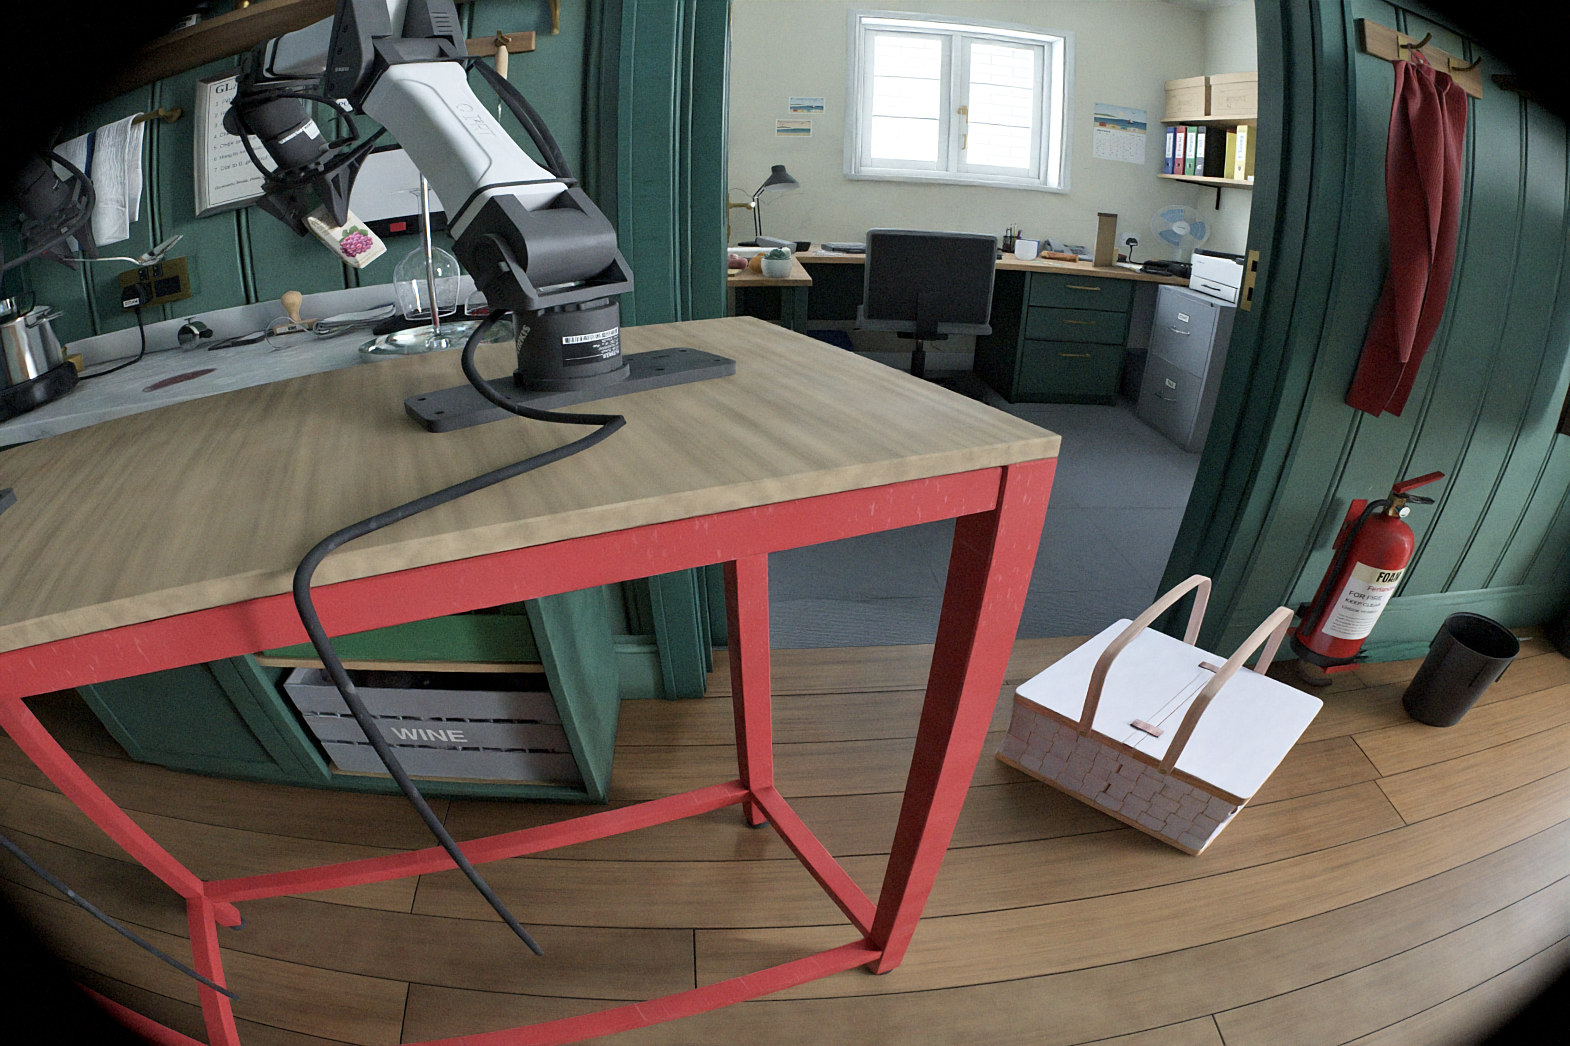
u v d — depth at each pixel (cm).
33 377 67.1
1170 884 104.0
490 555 32.1
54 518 31.5
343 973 81.1
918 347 304.3
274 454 39.2
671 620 135.5
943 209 322.3
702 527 35.8
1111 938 94.7
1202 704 98.4
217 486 35.1
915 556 201.3
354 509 32.4
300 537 29.9
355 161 63.3
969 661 50.5
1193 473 259.7
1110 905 100.9
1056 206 322.8
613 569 35.1
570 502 33.2
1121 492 241.9
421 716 102.6
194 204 79.8
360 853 104.6
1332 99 81.9
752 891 105.5
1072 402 327.5
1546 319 108.7
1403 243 91.0
